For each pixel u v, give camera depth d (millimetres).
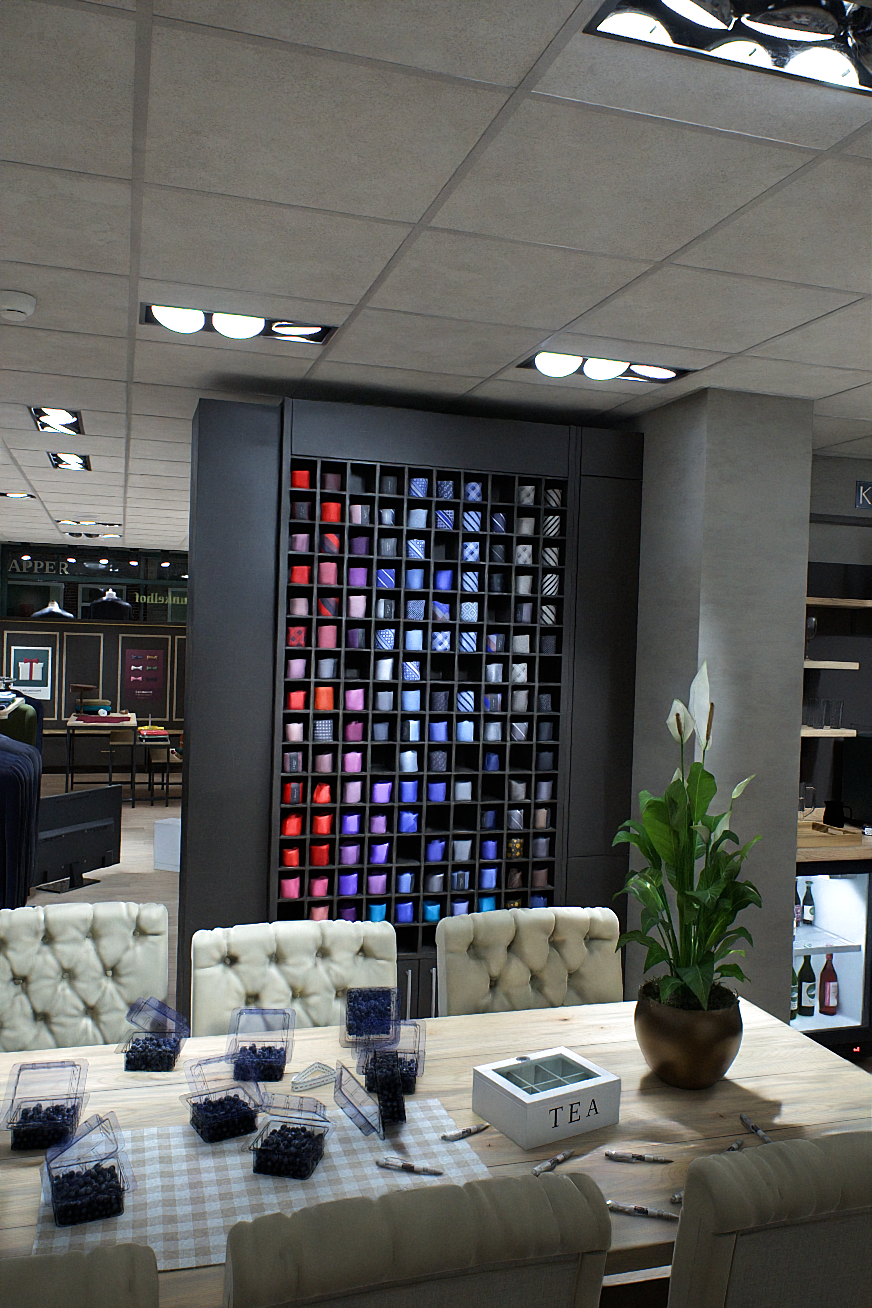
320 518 3843
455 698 3838
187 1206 1686
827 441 4501
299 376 3655
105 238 2406
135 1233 1606
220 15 1516
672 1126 2028
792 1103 2147
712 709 2365
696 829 2132
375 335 3120
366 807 3748
